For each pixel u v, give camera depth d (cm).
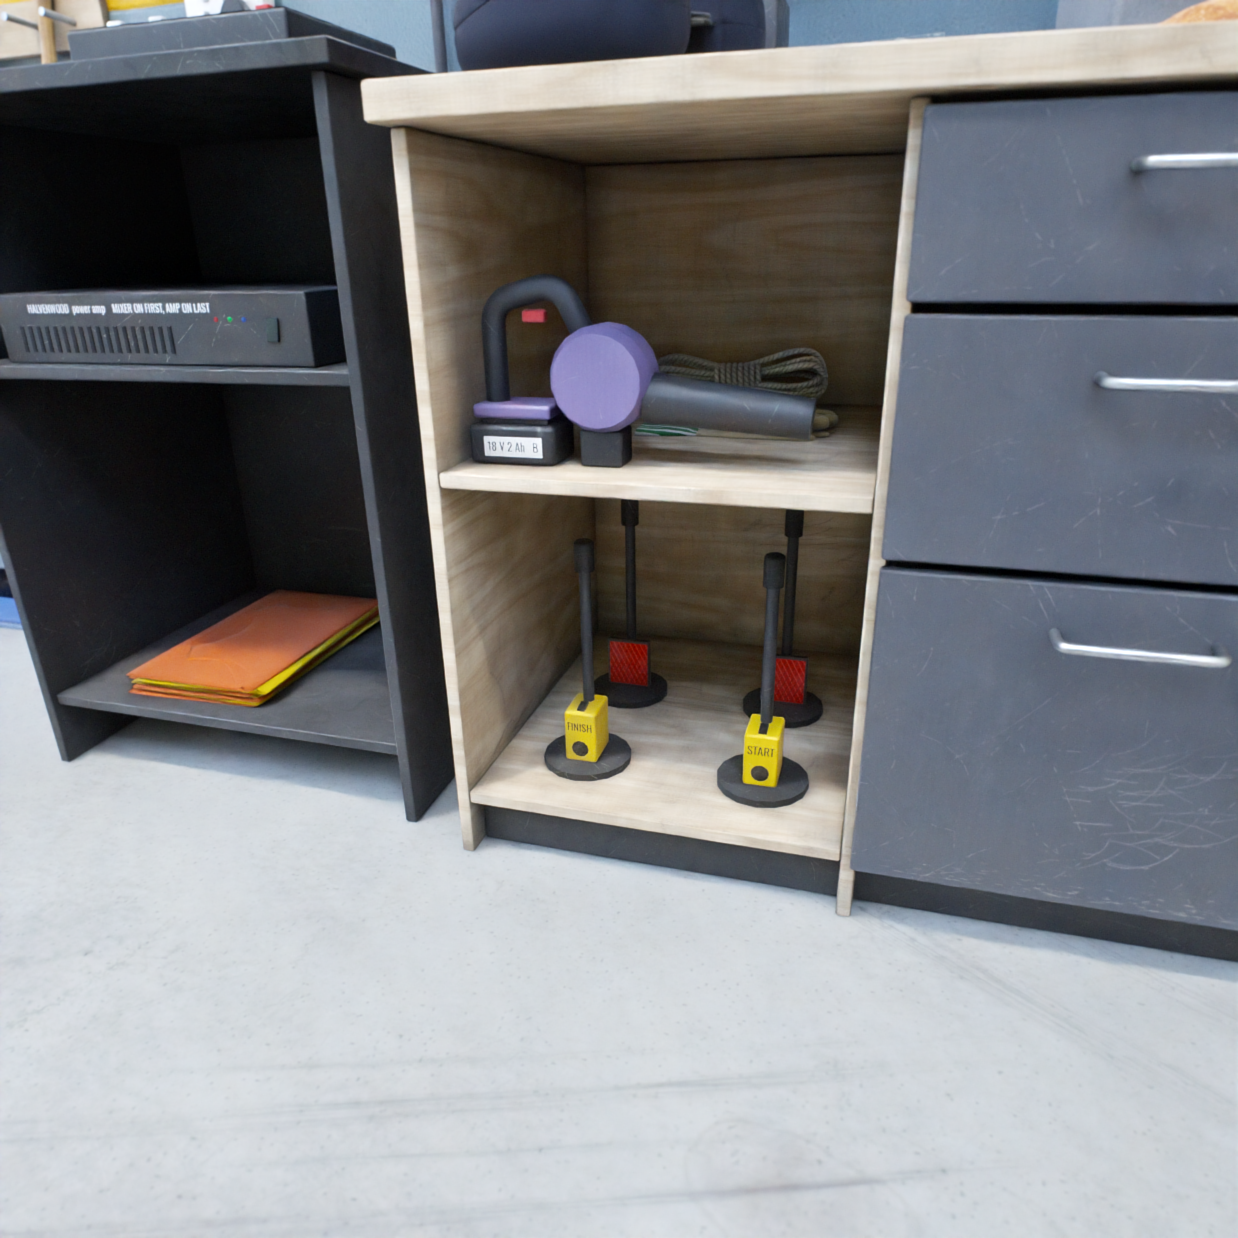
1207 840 90.6
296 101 112.7
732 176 132.3
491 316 100.5
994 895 106.0
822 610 153.7
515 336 118.5
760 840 108.1
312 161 148.1
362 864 120.1
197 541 167.6
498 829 123.7
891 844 101.0
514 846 123.2
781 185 130.9
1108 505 81.5
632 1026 94.4
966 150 74.3
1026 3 116.6
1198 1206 75.4
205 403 166.1
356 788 137.0
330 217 98.0
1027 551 85.0
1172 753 88.3
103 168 139.9
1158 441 78.4
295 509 175.0
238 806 133.0
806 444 112.6
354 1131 83.6
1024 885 98.3
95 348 116.7
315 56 90.0
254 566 183.1
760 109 82.6
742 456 106.8
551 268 128.1
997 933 106.1
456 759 116.6
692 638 162.6
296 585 181.9
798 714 133.4
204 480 167.8
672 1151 81.2
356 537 173.5
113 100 108.2
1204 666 80.7
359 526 172.4
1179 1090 85.9
